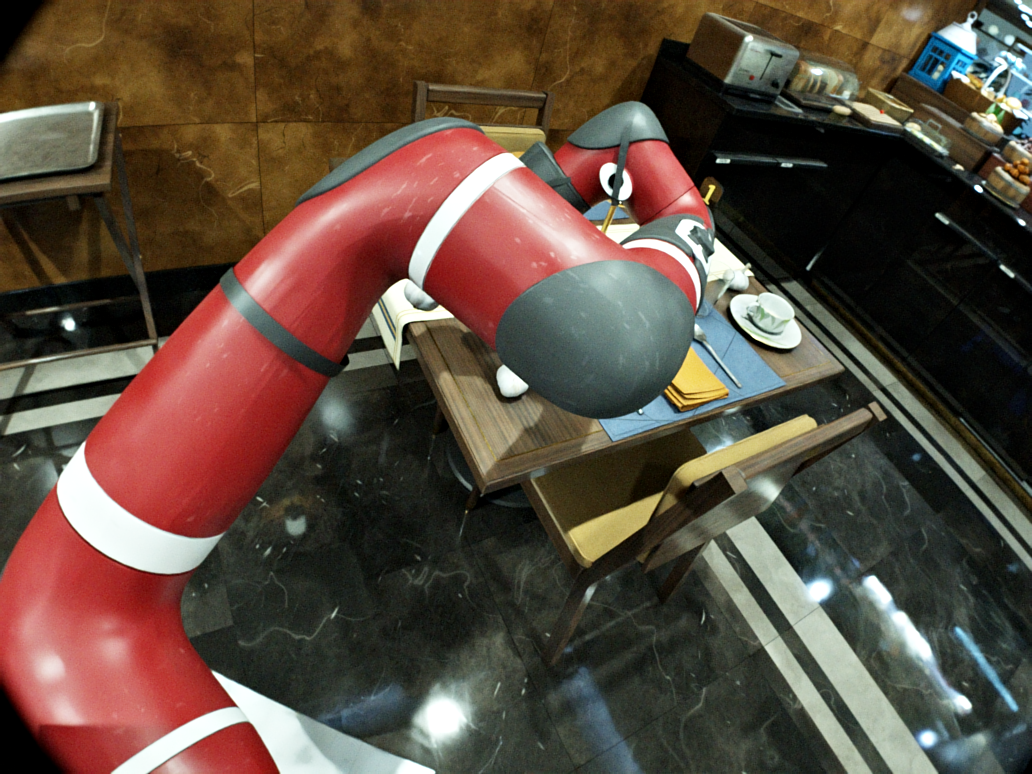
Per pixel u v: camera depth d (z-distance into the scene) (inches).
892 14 92.41
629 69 77.91
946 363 96.41
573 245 11.97
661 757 48.08
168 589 12.63
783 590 64.30
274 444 12.88
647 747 48.43
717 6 75.87
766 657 57.72
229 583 48.36
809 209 98.76
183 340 11.59
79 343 60.40
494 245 11.73
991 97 97.91
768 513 72.02
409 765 23.17
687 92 74.88
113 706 10.35
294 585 50.05
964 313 92.06
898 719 55.96
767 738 51.52
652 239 17.31
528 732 46.90
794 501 74.77
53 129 41.20
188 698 11.56
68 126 42.00
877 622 64.44
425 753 43.59
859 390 98.00
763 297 47.12
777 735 51.95
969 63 100.64
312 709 43.46
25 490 47.43
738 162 77.34
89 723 9.88
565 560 42.90
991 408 90.61
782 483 41.21
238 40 52.28
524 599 55.39
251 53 53.87
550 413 33.94
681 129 77.26
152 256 64.90
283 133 62.11
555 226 12.01
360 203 11.60
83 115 43.66
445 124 12.41
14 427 51.09
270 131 61.16
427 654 49.26
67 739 9.52
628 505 43.88
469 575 55.56
